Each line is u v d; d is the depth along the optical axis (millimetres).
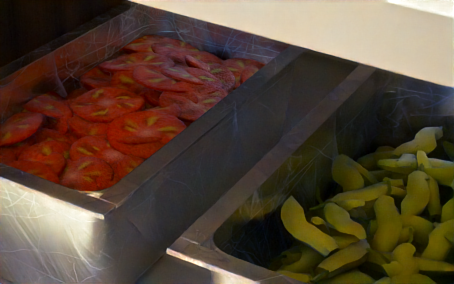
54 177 587
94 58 744
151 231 606
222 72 756
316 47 260
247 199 531
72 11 841
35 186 532
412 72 248
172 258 646
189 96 698
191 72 740
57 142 632
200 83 715
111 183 590
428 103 704
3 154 619
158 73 724
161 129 646
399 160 638
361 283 540
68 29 845
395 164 639
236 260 478
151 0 284
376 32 248
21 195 557
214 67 762
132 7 775
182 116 669
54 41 709
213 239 496
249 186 540
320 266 537
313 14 256
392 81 707
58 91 713
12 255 594
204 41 792
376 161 703
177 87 704
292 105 853
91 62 742
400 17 242
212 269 475
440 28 237
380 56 250
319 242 555
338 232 587
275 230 587
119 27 764
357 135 691
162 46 786
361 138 702
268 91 708
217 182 681
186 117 668
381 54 250
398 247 554
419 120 714
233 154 689
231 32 774
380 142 733
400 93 711
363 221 591
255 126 710
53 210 548
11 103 666
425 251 556
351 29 251
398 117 721
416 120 715
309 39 260
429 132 679
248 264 476
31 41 804
